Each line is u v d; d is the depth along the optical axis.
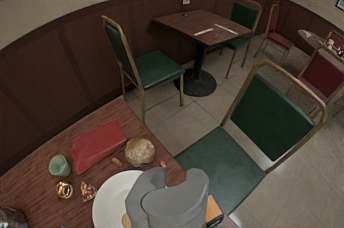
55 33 0.819
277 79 2.016
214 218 0.282
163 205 0.115
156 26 1.377
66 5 0.743
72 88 1.217
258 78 0.622
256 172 0.769
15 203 0.368
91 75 1.277
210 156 0.823
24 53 0.733
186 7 1.415
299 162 1.268
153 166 0.499
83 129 0.570
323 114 0.437
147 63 1.292
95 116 0.608
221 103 1.670
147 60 1.319
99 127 0.576
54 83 1.058
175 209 0.110
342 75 0.828
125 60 0.974
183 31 1.095
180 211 0.107
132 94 1.710
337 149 1.340
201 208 0.128
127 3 1.026
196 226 0.105
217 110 1.610
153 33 1.416
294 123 0.550
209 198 0.310
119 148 0.531
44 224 0.352
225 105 1.655
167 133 1.435
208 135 0.899
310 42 1.370
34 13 0.624
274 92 0.582
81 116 1.484
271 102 0.612
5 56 0.632
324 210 0.962
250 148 1.362
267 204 1.063
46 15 0.693
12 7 0.488
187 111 1.589
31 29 0.676
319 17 2.065
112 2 0.944
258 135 0.737
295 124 0.547
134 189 0.138
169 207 0.112
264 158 1.303
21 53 0.716
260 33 3.035
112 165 0.494
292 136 0.576
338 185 1.083
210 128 1.479
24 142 1.117
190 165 0.792
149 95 1.705
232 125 1.506
